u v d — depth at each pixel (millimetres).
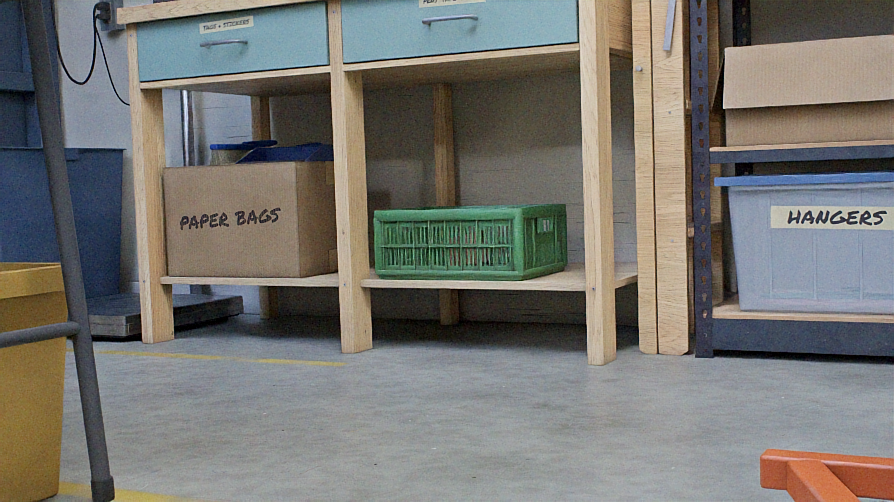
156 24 2921
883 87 2305
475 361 2553
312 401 2147
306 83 3047
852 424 1807
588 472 1569
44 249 3485
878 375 2221
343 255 2719
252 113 3459
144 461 1717
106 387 2374
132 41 2970
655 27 2511
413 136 3326
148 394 2277
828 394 2052
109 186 3721
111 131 3861
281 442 1814
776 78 2401
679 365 2411
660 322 2557
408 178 3344
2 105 3797
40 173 3454
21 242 3402
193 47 2872
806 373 2268
